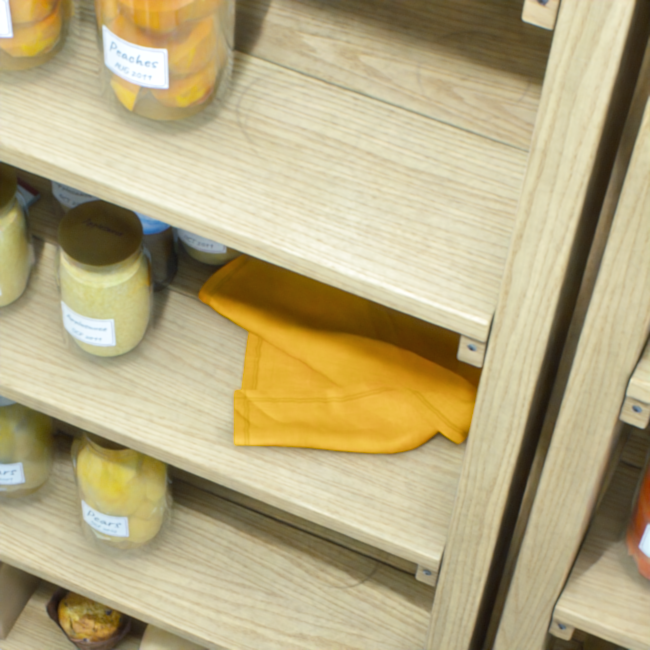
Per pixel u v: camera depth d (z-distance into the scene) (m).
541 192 1.081
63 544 1.805
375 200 1.246
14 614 2.085
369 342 1.523
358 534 1.475
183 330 1.564
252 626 1.762
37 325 1.564
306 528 1.819
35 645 2.087
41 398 1.526
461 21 1.332
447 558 1.453
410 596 1.782
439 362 1.549
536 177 1.073
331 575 1.792
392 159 1.265
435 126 1.280
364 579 1.790
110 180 1.251
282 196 1.247
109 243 1.448
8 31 1.249
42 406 1.533
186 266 1.599
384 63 1.310
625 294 1.120
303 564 1.798
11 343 1.554
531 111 1.289
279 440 1.495
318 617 1.768
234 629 1.760
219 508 1.829
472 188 1.252
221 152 1.266
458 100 1.293
